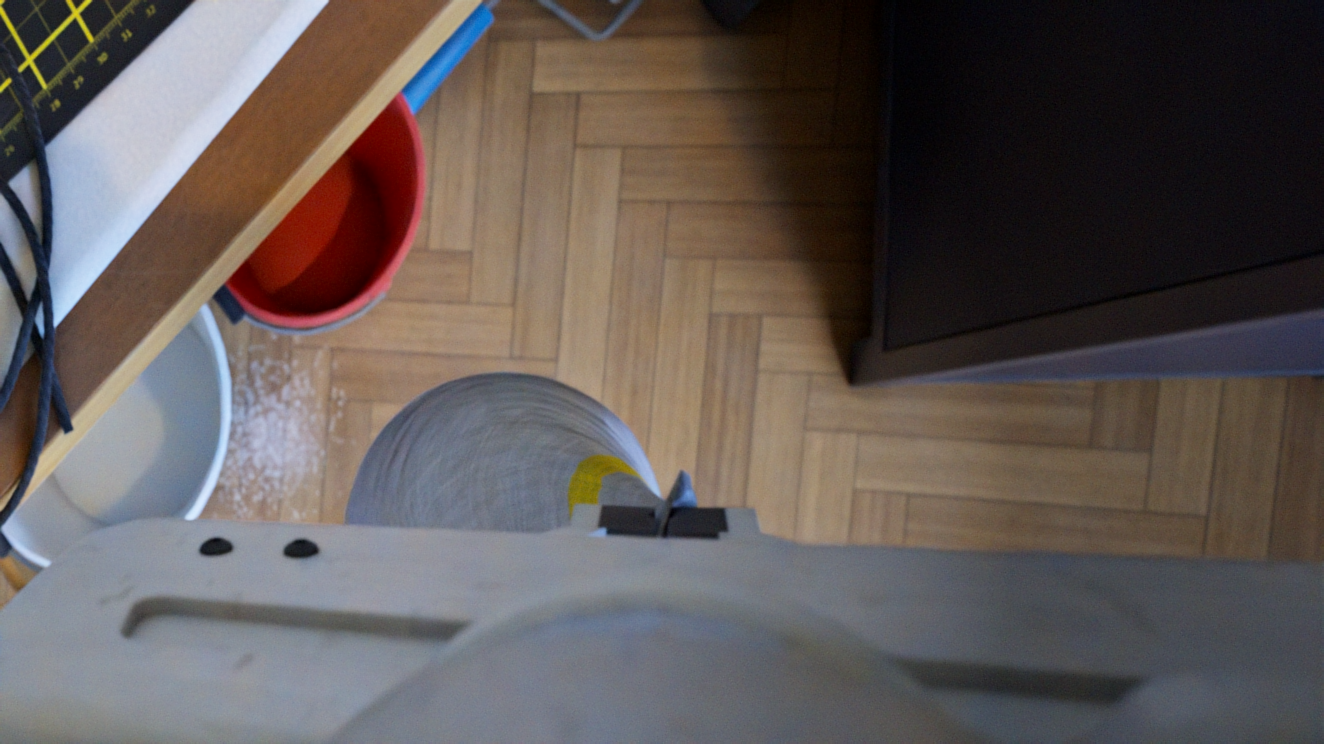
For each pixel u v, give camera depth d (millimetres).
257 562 161
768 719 62
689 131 1059
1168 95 624
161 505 1155
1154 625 107
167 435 1150
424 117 1130
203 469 1140
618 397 1085
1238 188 573
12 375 419
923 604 118
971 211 826
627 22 1071
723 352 1056
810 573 130
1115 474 969
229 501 1204
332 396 1167
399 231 1019
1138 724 77
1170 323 617
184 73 402
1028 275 754
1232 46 578
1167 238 623
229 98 397
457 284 1126
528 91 1100
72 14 411
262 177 395
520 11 1099
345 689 117
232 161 398
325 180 1156
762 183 1042
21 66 418
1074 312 701
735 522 177
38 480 458
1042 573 121
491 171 1112
